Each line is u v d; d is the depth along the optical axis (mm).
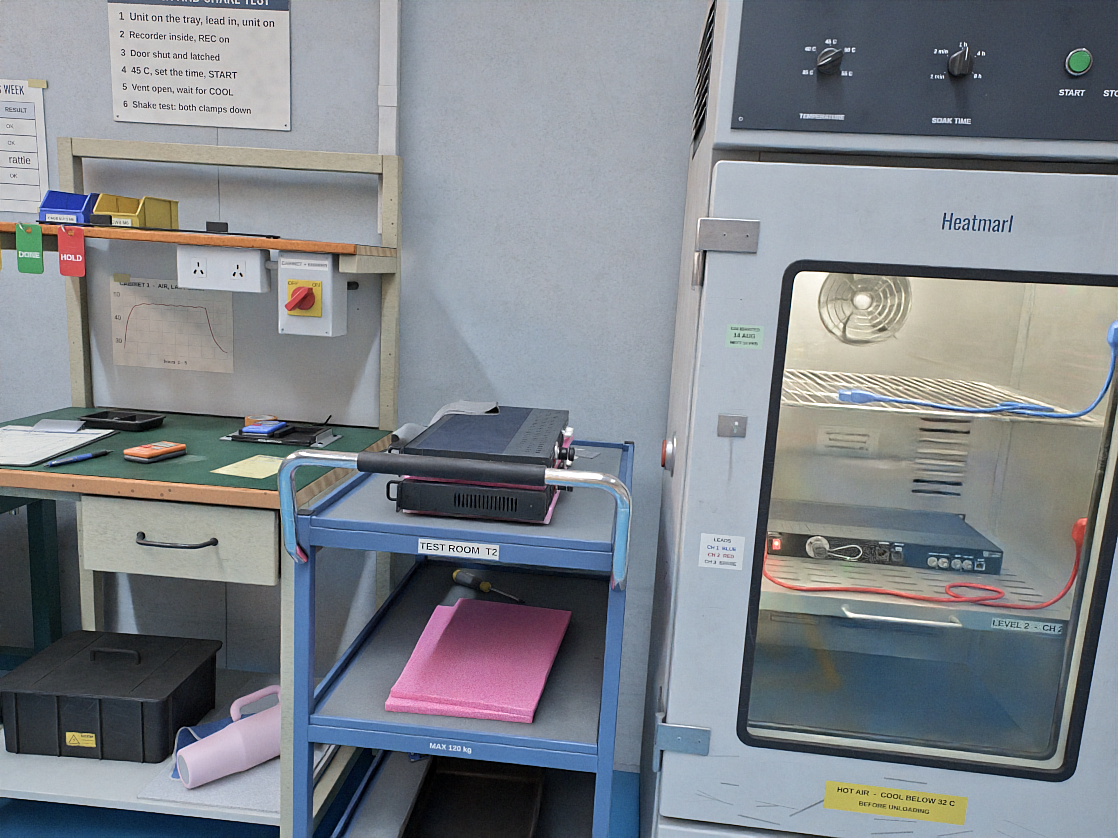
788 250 1111
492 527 1272
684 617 1215
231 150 1863
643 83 1820
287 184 1936
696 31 1792
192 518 1427
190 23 1890
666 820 1290
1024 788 1209
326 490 1539
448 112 1872
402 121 1885
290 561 1443
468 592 1833
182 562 1443
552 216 1889
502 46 1836
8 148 1983
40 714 1713
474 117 1868
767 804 1253
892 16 1048
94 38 1921
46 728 1719
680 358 1519
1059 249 1078
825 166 1088
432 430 1419
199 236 1620
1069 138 1053
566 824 1594
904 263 1099
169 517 1431
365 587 2094
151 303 1968
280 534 1481
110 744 1717
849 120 1074
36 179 1990
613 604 1208
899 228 1092
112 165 1968
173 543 1399
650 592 2023
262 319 1950
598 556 1199
